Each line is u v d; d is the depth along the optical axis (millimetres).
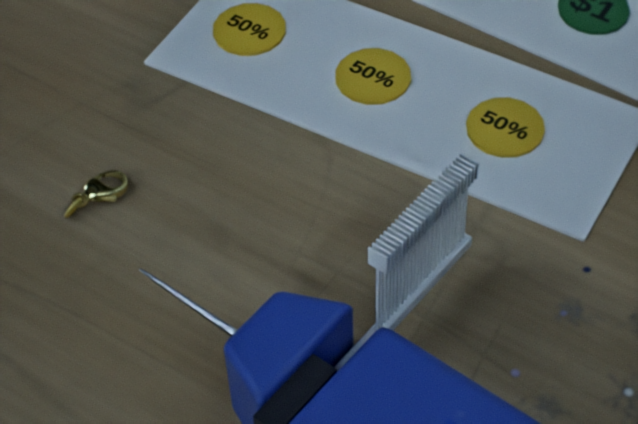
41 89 353
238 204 327
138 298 311
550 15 363
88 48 362
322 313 277
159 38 363
